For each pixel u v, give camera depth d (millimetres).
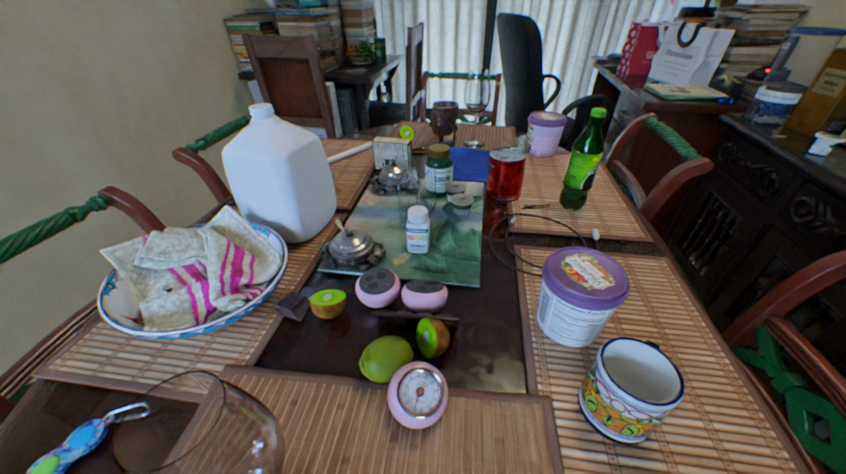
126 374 455
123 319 449
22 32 1033
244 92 1984
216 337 502
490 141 1134
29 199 1088
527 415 406
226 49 1819
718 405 417
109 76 1279
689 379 445
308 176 627
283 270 520
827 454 532
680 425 398
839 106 1040
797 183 1006
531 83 1770
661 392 378
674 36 1732
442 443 384
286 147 574
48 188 1133
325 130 1890
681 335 501
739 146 1253
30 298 1116
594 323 443
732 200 1261
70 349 487
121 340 499
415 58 2138
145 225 753
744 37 1607
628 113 1734
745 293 1177
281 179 576
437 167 774
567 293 426
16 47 1023
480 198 821
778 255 1044
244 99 1989
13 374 555
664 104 1486
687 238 1507
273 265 530
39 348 593
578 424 400
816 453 547
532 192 852
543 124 963
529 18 1613
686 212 1533
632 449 378
